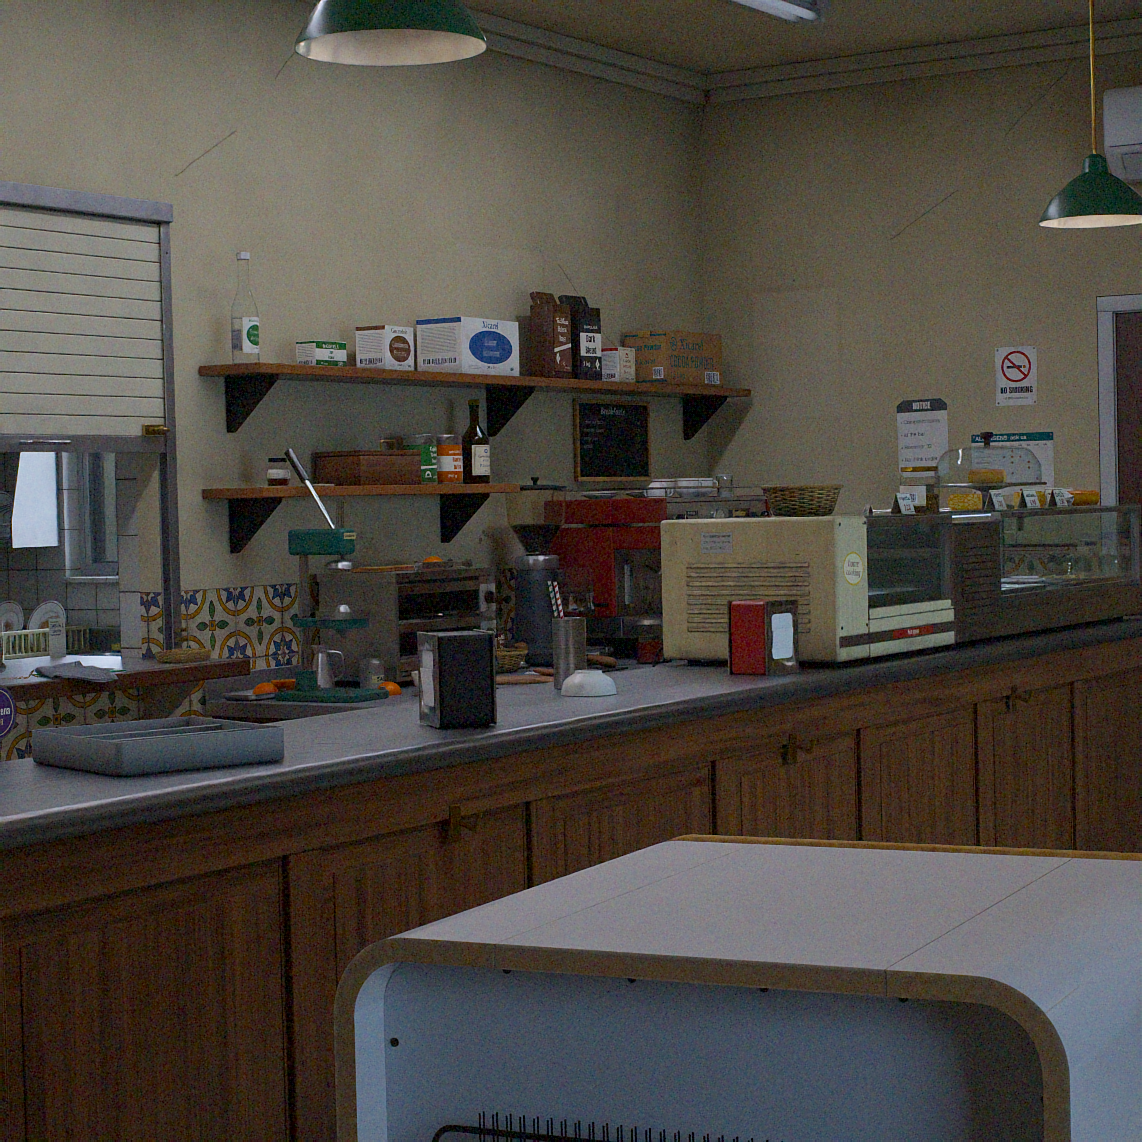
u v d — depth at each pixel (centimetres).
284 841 309.8
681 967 163.1
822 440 857.3
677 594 475.2
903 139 836.1
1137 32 784.5
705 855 208.2
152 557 631.0
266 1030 308.4
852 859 203.9
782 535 462.2
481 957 169.9
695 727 402.4
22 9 588.2
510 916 180.2
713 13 760.6
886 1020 161.2
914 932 169.6
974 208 823.1
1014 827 526.7
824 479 857.4
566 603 739.5
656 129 851.9
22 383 584.1
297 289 678.9
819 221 854.6
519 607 747.8
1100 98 797.8
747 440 873.4
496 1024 174.3
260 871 308.0
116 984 284.9
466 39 375.9
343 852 322.8
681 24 777.1
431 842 340.1
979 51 813.6
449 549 741.8
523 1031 173.4
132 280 617.6
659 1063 168.7
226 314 652.7
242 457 658.0
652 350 820.9
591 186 814.2
